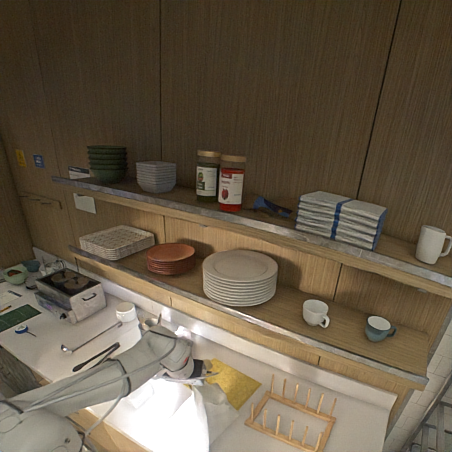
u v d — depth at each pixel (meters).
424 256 0.766
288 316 1.000
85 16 0.870
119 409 1.014
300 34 0.725
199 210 0.790
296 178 0.960
